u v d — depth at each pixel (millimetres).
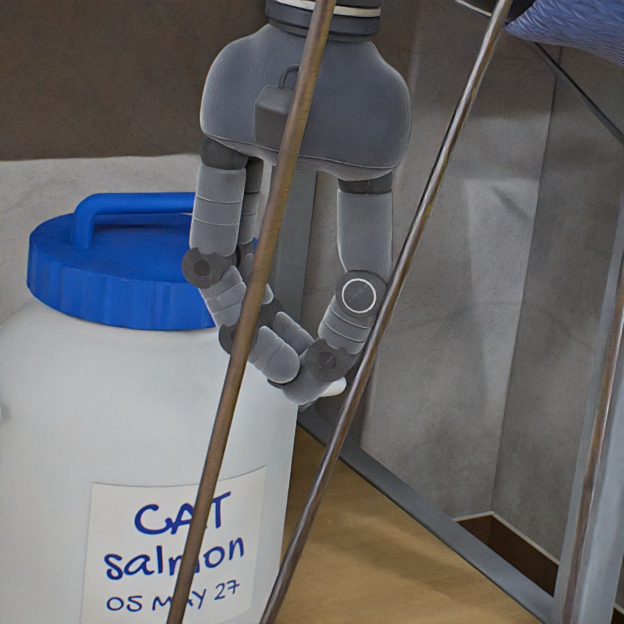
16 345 1075
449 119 1614
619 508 1208
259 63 811
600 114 1524
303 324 1718
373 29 815
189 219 1177
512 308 1737
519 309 1744
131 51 1512
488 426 1769
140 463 1033
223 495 1066
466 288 1692
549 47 1659
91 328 1054
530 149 1685
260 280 477
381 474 1478
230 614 1103
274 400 1091
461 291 1689
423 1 1555
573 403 1684
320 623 1209
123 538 1045
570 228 1675
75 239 1079
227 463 1061
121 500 1037
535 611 1272
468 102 660
